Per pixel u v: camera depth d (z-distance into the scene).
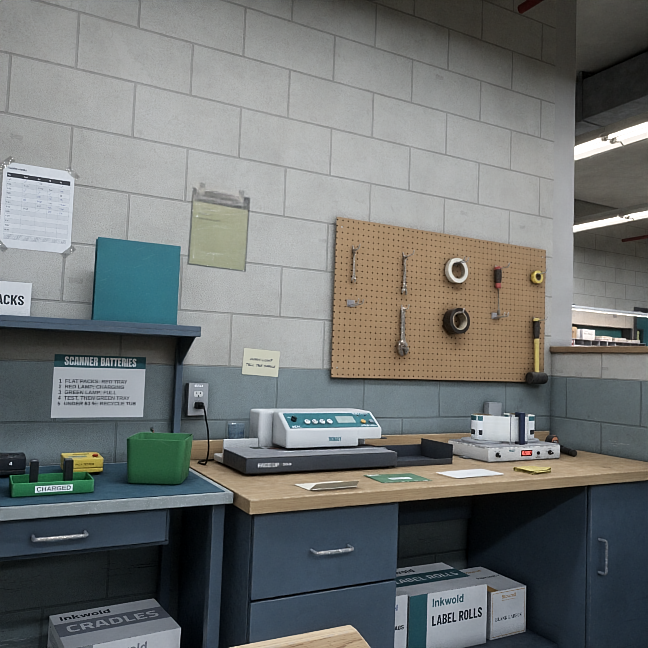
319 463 2.153
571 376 3.115
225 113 2.451
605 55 4.416
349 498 1.852
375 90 2.783
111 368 2.218
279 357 2.523
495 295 3.042
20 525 1.553
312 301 2.601
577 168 6.913
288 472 2.142
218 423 2.395
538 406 3.181
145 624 1.897
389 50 2.826
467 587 2.408
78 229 2.184
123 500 1.650
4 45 2.095
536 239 3.215
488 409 2.978
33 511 1.549
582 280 8.173
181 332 2.113
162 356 2.304
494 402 3.019
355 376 2.660
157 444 1.844
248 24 2.509
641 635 2.469
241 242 2.463
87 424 2.176
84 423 2.171
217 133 2.433
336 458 2.184
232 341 2.432
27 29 2.129
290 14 2.599
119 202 2.252
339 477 2.085
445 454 2.490
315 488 1.861
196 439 2.353
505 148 3.136
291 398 2.541
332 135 2.673
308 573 1.805
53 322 1.929
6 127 2.089
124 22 2.282
